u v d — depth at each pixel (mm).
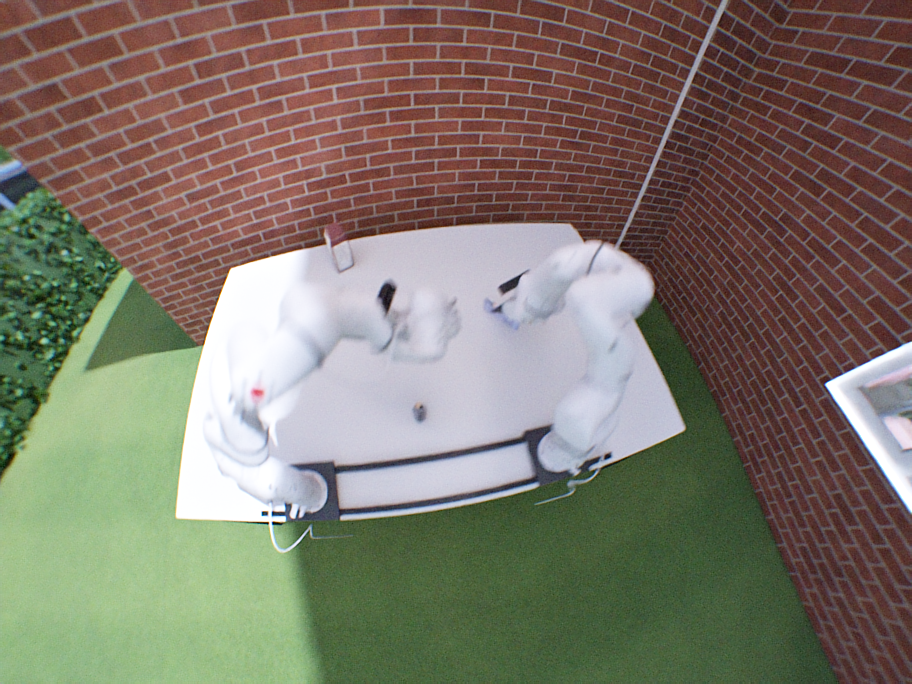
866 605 664
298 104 879
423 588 1191
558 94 1088
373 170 1283
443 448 878
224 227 1217
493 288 1231
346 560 1233
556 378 1024
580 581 1215
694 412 1779
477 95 1057
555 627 1075
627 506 1442
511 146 1330
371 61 823
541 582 1222
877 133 549
